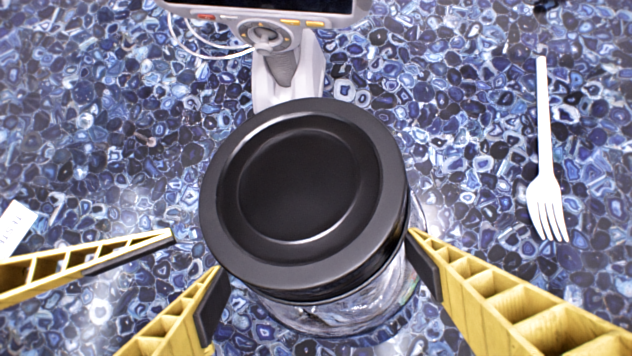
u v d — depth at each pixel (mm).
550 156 382
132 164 420
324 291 105
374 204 105
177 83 438
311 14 249
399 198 103
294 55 338
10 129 438
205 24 452
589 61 414
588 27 422
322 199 110
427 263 100
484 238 381
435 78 420
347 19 250
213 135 421
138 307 387
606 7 426
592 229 377
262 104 391
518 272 372
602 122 399
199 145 420
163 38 451
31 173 425
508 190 390
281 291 98
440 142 405
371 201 106
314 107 128
